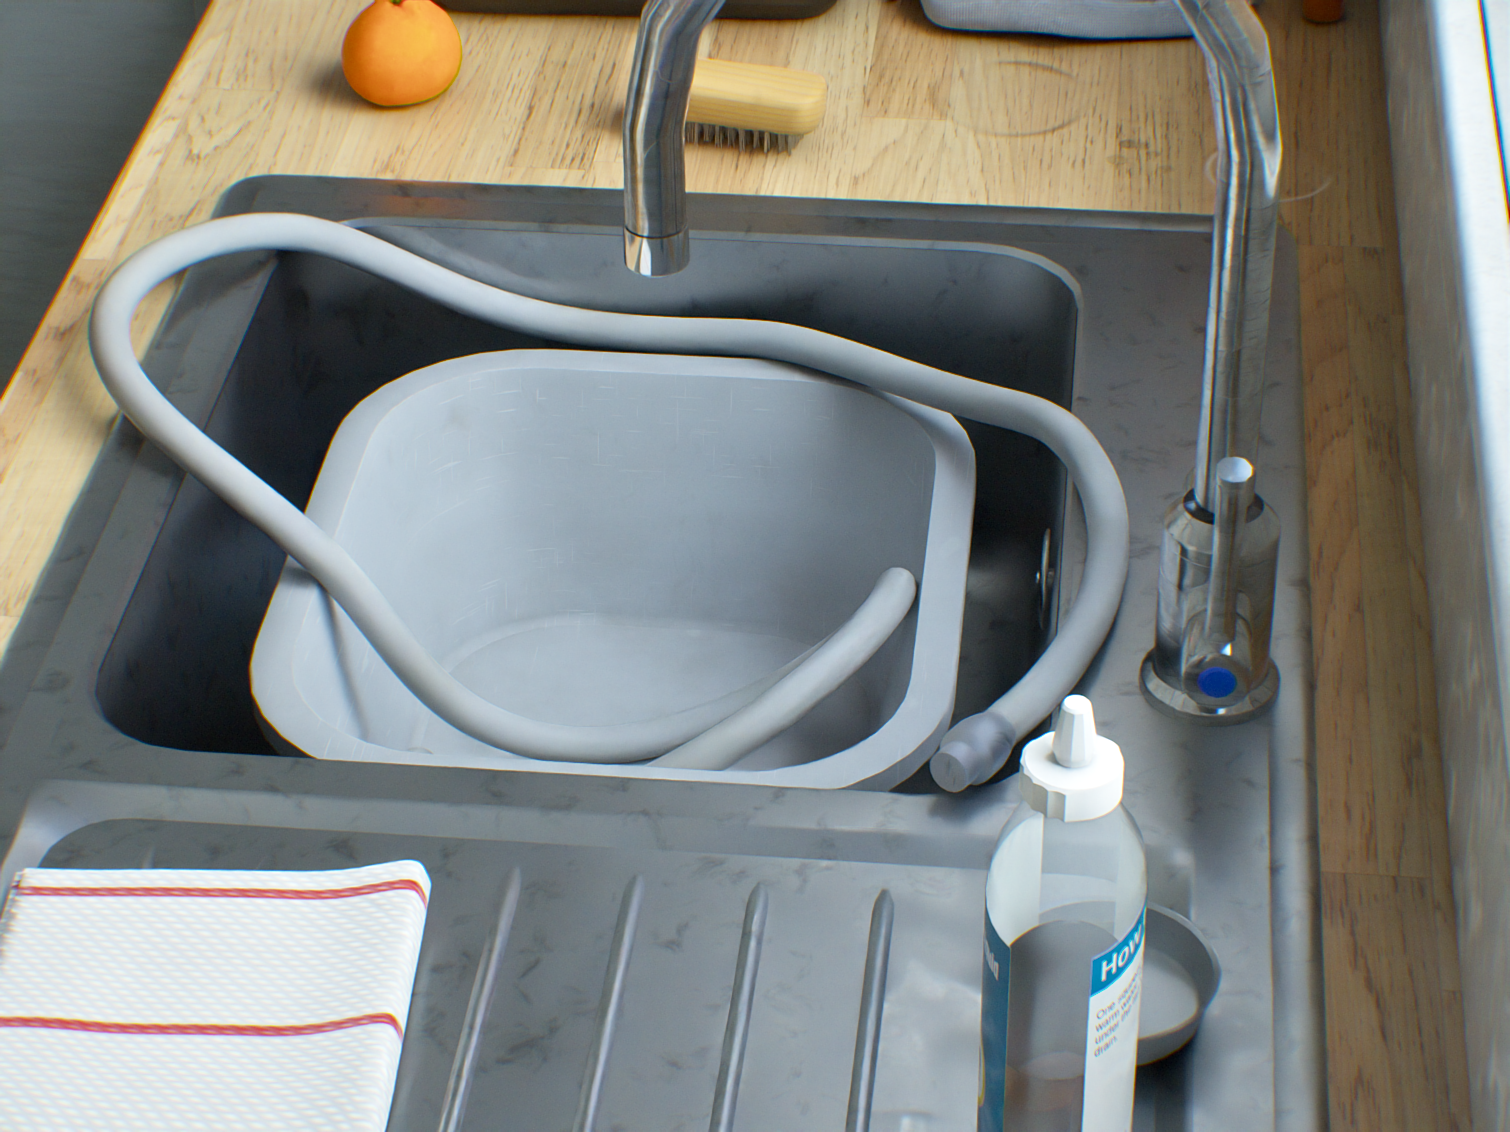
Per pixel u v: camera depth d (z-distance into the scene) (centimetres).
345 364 171.7
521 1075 120.9
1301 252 165.9
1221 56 121.7
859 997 124.1
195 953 125.0
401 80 176.4
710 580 169.3
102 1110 118.5
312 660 149.6
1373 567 144.7
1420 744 135.0
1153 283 163.2
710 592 169.6
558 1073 121.0
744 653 168.5
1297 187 171.1
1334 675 138.7
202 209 170.2
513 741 157.0
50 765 134.2
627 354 166.6
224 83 181.0
